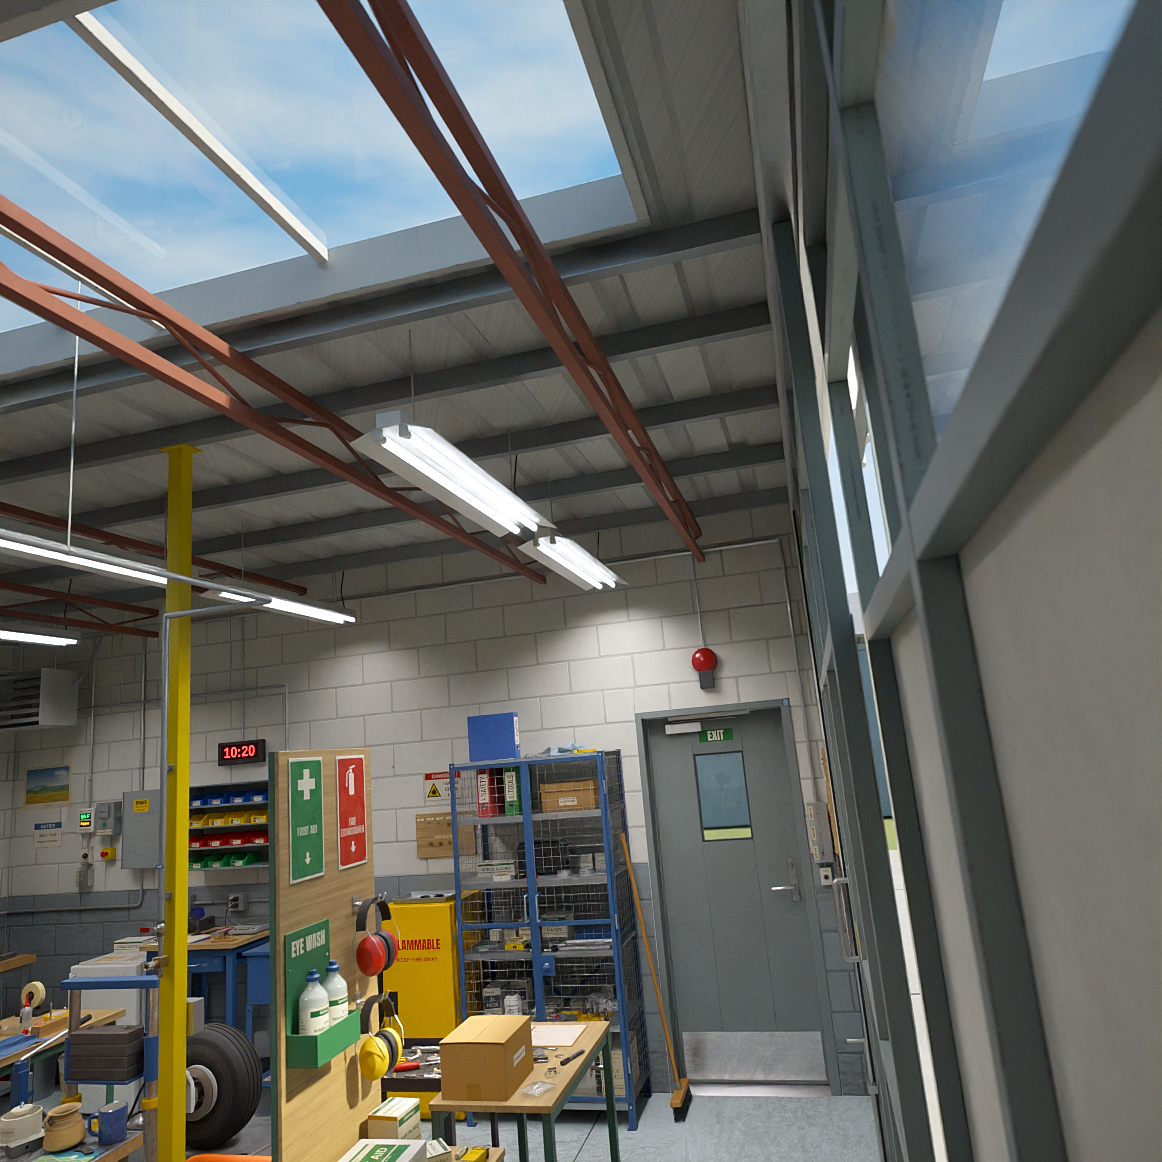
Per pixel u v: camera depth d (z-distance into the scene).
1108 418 0.404
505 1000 4.493
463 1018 4.432
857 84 0.885
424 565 5.494
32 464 3.337
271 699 5.614
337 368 2.897
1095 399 0.417
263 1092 5.071
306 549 5.103
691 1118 4.219
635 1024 4.654
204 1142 3.270
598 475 4.156
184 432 3.166
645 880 4.775
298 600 4.754
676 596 5.018
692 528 4.845
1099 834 0.504
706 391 3.302
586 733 5.015
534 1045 3.050
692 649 4.938
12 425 3.091
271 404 3.081
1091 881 0.533
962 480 0.561
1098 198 0.287
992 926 0.744
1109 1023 0.536
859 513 1.584
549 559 4.152
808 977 4.572
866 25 0.872
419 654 5.391
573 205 2.219
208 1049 3.329
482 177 1.771
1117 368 0.386
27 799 5.988
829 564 1.552
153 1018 2.935
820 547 1.562
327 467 2.924
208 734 5.694
